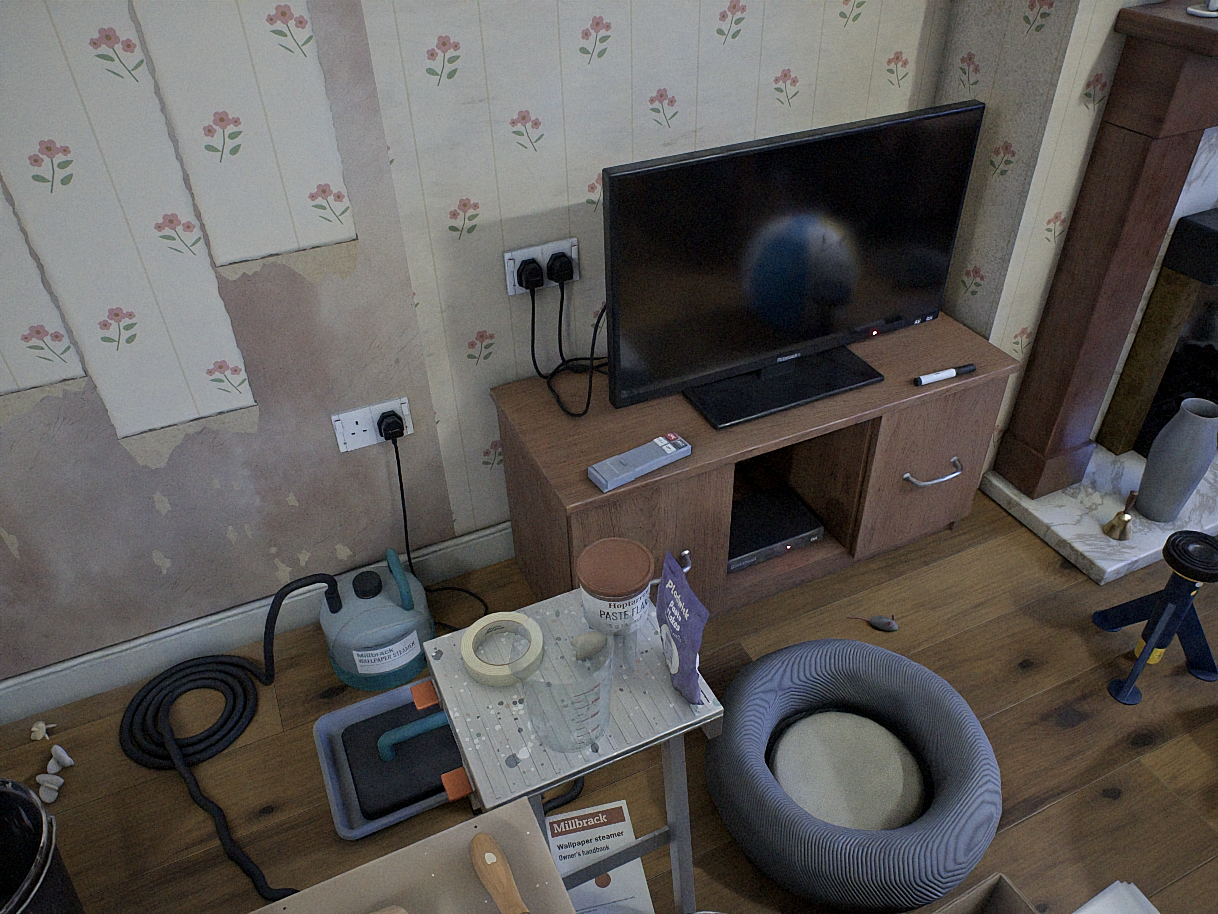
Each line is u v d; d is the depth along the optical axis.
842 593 1.984
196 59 1.291
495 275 1.688
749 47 1.652
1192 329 2.193
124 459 1.576
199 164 1.368
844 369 1.795
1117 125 1.694
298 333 1.585
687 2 1.555
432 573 2.011
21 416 1.461
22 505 1.544
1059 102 1.648
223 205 1.415
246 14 1.287
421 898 0.728
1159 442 1.991
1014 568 2.035
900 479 1.888
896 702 1.635
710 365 1.645
